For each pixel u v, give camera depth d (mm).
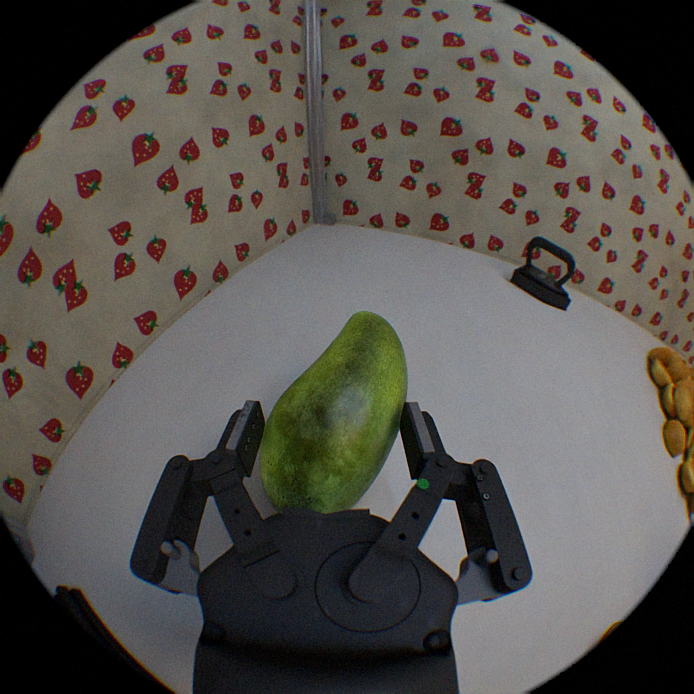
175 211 289
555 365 290
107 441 210
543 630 72
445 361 300
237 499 71
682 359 209
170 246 309
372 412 129
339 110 413
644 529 92
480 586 51
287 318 360
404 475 208
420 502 73
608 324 363
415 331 338
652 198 169
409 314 363
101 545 120
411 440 115
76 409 211
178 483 77
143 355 314
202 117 232
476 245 528
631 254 296
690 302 194
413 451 111
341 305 379
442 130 371
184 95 177
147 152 193
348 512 77
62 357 182
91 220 170
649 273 280
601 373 273
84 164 117
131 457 203
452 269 466
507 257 506
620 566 79
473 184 430
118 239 221
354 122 428
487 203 445
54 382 172
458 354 308
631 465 162
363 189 553
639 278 310
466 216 491
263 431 135
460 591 51
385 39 230
